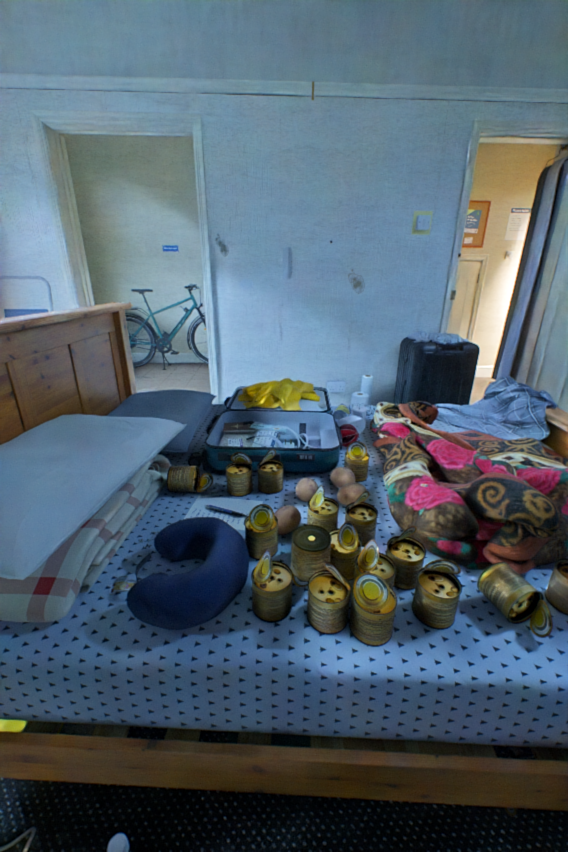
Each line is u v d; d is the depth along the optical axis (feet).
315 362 9.560
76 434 3.464
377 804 2.827
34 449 3.259
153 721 2.387
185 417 5.213
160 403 5.698
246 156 7.832
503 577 2.520
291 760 2.250
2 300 8.674
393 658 2.255
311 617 2.430
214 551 2.625
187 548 2.885
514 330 10.229
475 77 7.504
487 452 4.551
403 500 3.504
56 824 2.715
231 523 3.479
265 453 4.164
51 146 7.719
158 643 2.336
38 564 2.152
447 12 7.111
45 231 8.185
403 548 2.833
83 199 14.583
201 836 2.661
